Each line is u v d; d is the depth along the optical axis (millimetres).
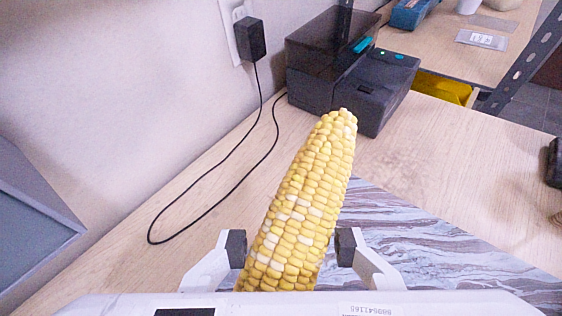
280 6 480
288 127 510
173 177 457
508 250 336
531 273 316
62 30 247
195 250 360
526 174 409
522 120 1728
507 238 346
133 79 322
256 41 416
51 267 348
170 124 400
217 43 402
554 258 327
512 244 341
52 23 239
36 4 225
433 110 519
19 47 229
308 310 97
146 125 367
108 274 345
